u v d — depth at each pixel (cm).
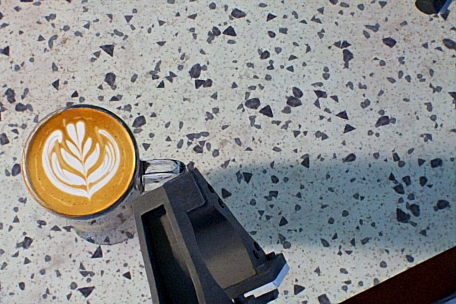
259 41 75.9
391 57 75.6
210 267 48.8
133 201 42.4
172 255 41.6
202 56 75.6
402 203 72.4
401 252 71.4
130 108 74.4
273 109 74.4
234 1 76.8
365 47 75.8
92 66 75.3
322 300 70.4
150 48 75.8
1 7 76.7
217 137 73.8
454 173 73.0
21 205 72.3
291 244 71.6
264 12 76.6
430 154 73.4
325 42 75.9
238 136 73.8
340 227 71.9
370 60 75.5
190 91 74.8
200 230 48.5
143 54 75.6
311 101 74.6
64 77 75.1
